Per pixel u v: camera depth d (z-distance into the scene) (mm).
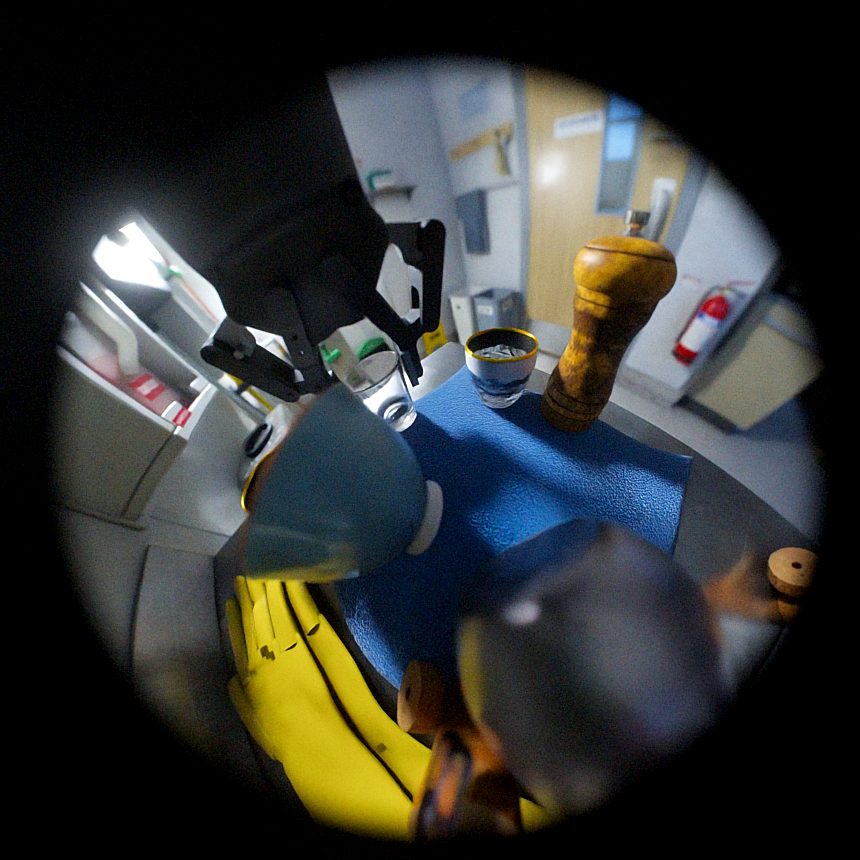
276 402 810
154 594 61
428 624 84
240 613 92
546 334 1371
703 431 729
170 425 94
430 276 74
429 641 79
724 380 540
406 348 108
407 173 633
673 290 507
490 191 737
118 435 55
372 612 92
